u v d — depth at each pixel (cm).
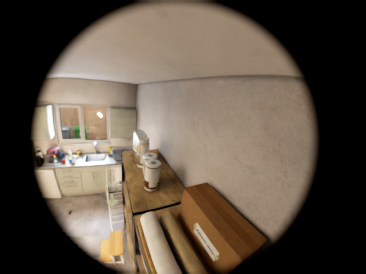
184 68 63.3
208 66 51.9
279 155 43.2
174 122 121.0
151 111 190.5
